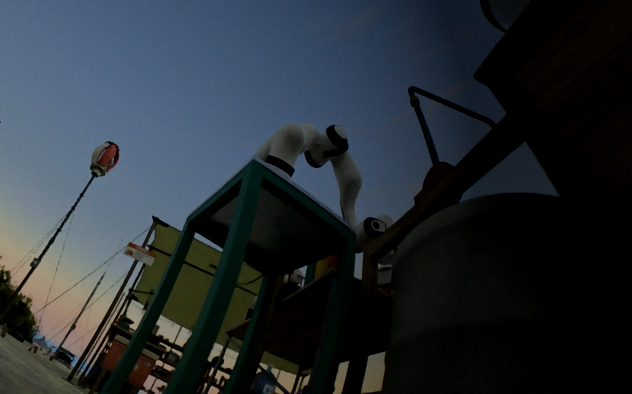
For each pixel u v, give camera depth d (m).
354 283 0.612
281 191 0.613
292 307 0.904
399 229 0.462
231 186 0.718
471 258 0.202
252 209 0.582
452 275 0.231
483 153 0.212
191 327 5.234
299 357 1.140
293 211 0.663
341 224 0.564
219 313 0.480
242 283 3.340
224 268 0.522
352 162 0.825
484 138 0.211
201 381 4.430
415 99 0.527
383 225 0.666
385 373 0.322
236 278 0.510
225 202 0.770
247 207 0.584
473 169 0.236
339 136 0.830
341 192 0.865
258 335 0.753
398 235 0.463
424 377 0.204
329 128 0.870
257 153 0.972
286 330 1.044
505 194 0.169
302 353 1.093
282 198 0.625
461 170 0.269
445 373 0.170
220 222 0.895
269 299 0.806
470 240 0.214
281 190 0.612
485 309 0.149
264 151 0.929
